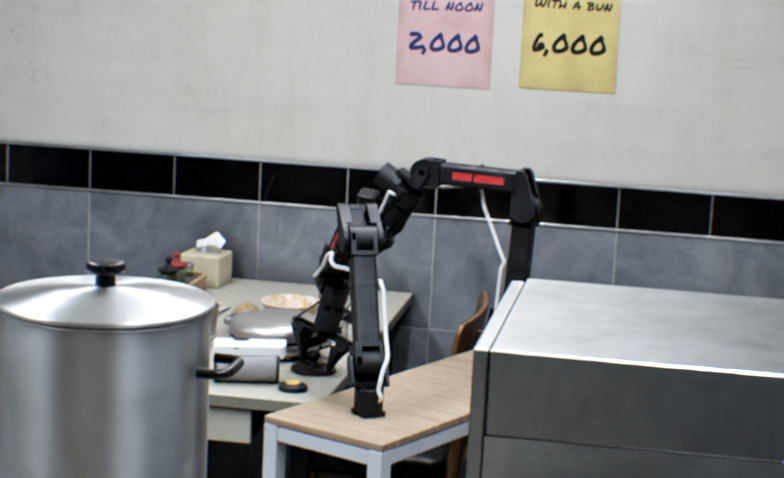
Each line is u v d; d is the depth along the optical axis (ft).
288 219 16.614
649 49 15.820
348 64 16.306
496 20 16.010
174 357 6.311
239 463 17.092
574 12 15.875
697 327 6.089
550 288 6.612
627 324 6.083
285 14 16.330
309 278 16.672
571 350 5.678
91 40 16.686
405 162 16.364
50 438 6.250
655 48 15.809
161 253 16.882
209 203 16.720
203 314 6.401
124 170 16.811
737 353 5.745
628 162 16.015
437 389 12.977
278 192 16.589
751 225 15.892
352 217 12.583
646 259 16.103
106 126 16.798
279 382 13.185
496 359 5.639
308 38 16.330
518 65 16.042
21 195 17.029
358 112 16.363
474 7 16.020
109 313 6.225
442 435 12.164
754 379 5.509
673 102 15.860
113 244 16.950
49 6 16.703
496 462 5.694
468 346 14.694
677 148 15.920
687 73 15.797
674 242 16.035
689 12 15.708
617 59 15.882
